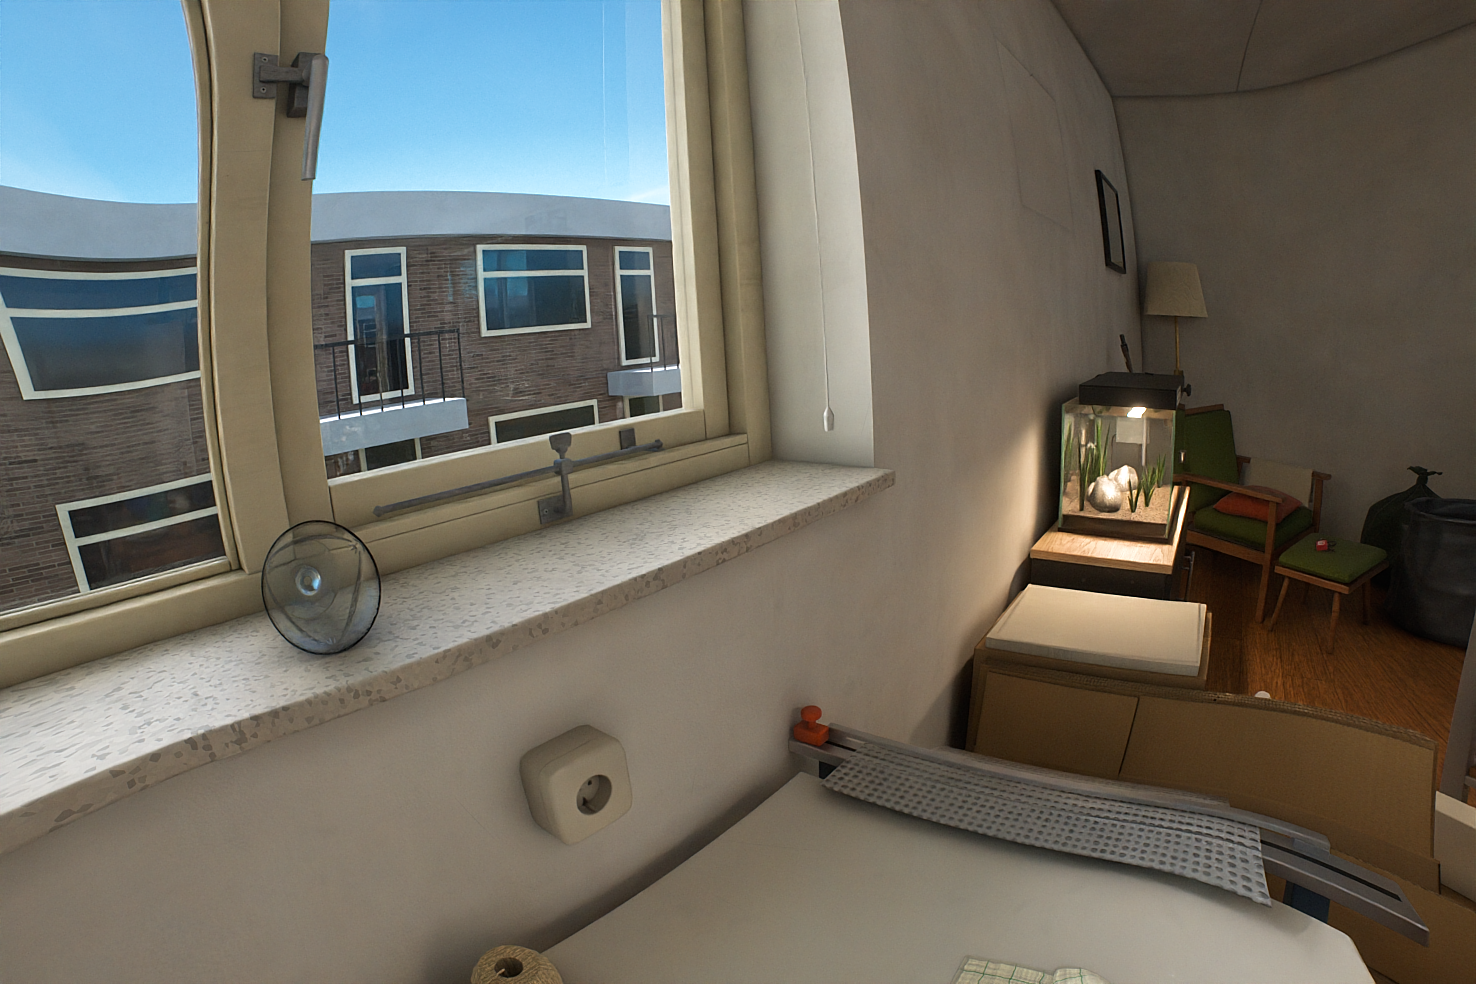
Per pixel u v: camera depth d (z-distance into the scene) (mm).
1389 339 2445
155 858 299
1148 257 3291
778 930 525
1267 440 2979
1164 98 2944
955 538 1209
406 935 427
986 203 1272
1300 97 2485
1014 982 411
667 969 477
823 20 854
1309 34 2088
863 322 920
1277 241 2718
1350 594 2336
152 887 299
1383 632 1999
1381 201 2378
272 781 357
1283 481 2644
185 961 312
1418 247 2333
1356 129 2386
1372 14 2012
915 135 1016
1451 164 2251
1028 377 1516
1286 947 404
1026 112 1554
